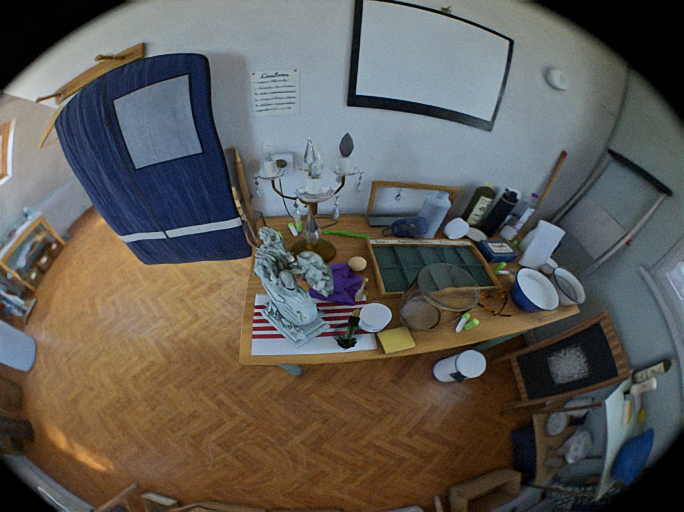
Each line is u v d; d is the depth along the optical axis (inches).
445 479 23.13
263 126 19.55
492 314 21.58
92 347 39.37
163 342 44.68
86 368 34.38
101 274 58.35
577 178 23.36
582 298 19.72
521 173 25.35
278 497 21.01
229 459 27.05
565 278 23.49
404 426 34.33
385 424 34.90
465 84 13.22
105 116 9.10
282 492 22.20
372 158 25.00
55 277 55.38
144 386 35.75
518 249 30.19
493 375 41.01
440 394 39.05
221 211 25.79
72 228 83.17
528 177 25.86
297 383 41.20
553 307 18.80
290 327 18.13
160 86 8.89
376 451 30.42
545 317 20.62
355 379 42.20
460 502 14.33
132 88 7.65
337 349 18.95
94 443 18.76
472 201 28.94
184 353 43.50
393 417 35.97
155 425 29.34
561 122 13.93
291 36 8.37
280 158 22.78
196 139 16.13
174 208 23.41
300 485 24.00
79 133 9.08
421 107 17.45
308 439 32.43
